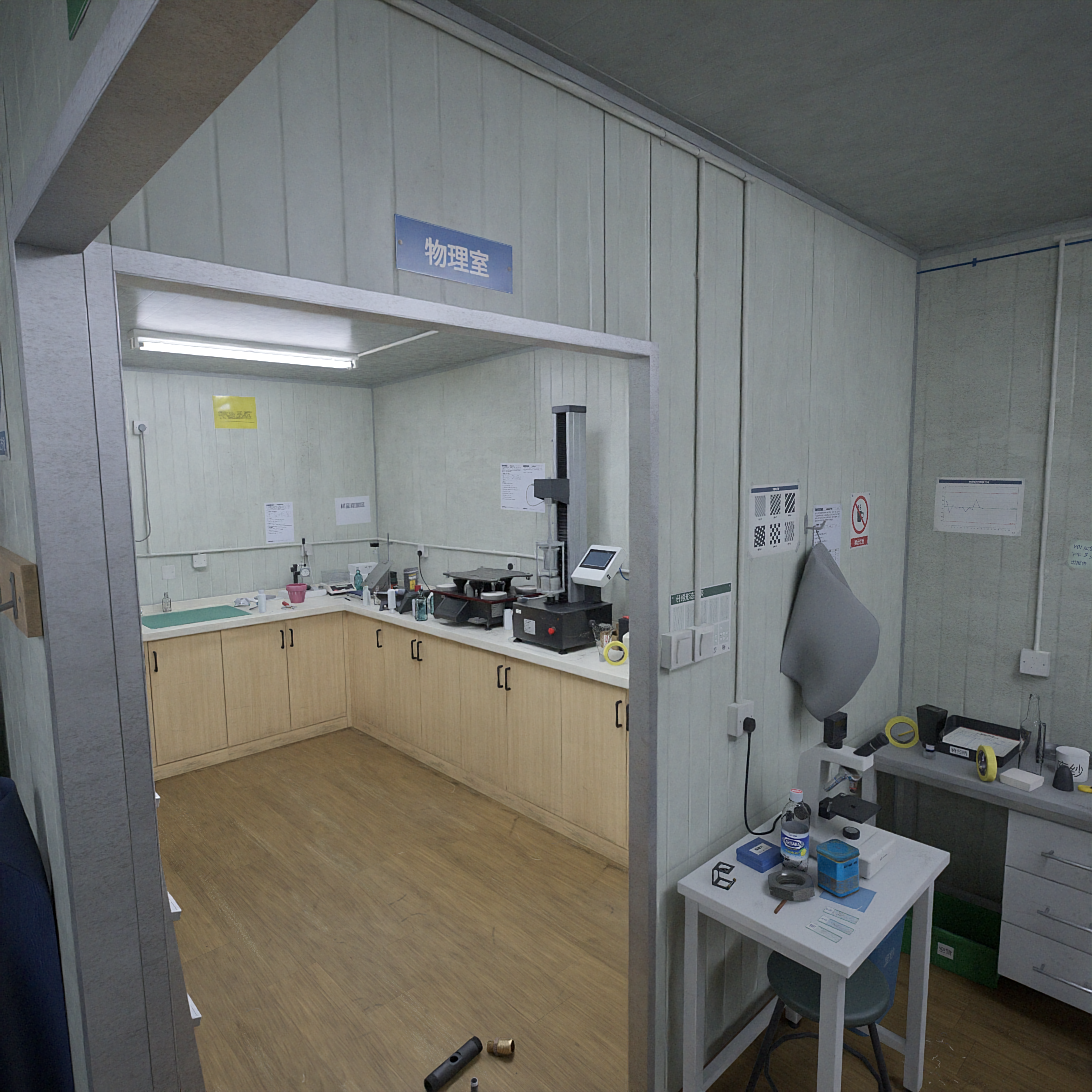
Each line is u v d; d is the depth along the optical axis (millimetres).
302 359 4173
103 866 895
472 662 3977
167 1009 1027
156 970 1013
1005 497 2603
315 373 5084
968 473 2686
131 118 518
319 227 1103
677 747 1870
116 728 894
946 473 2741
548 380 4278
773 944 1678
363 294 1159
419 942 2752
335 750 4662
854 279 2384
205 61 447
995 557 2645
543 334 1436
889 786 2943
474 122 1287
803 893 1735
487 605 4058
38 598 872
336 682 4994
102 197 665
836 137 1765
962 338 2661
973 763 2423
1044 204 2234
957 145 1814
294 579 5304
